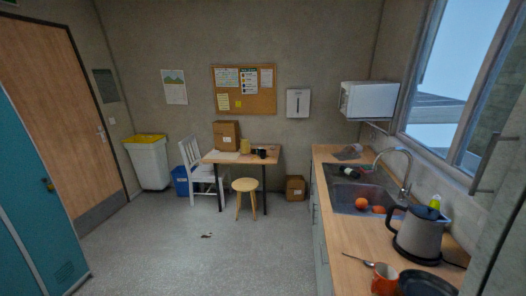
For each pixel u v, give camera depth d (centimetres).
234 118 307.7
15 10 214.3
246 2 255.2
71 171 253.7
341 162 211.1
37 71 225.6
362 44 254.3
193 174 302.2
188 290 200.4
